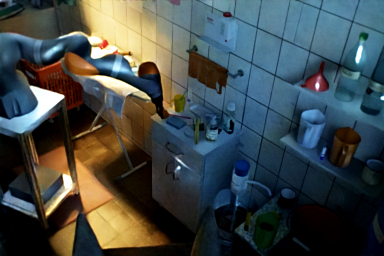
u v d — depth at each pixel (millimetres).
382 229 1618
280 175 2456
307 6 1874
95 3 3142
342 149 1884
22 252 2732
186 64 2660
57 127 3732
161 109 2512
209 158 2421
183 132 2489
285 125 2265
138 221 2981
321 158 1982
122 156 3491
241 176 2312
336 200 2223
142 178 3310
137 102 3296
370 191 1846
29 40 2227
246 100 2402
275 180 2505
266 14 2054
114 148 3562
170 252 2239
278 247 2185
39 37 3652
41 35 3656
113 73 2256
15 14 3445
